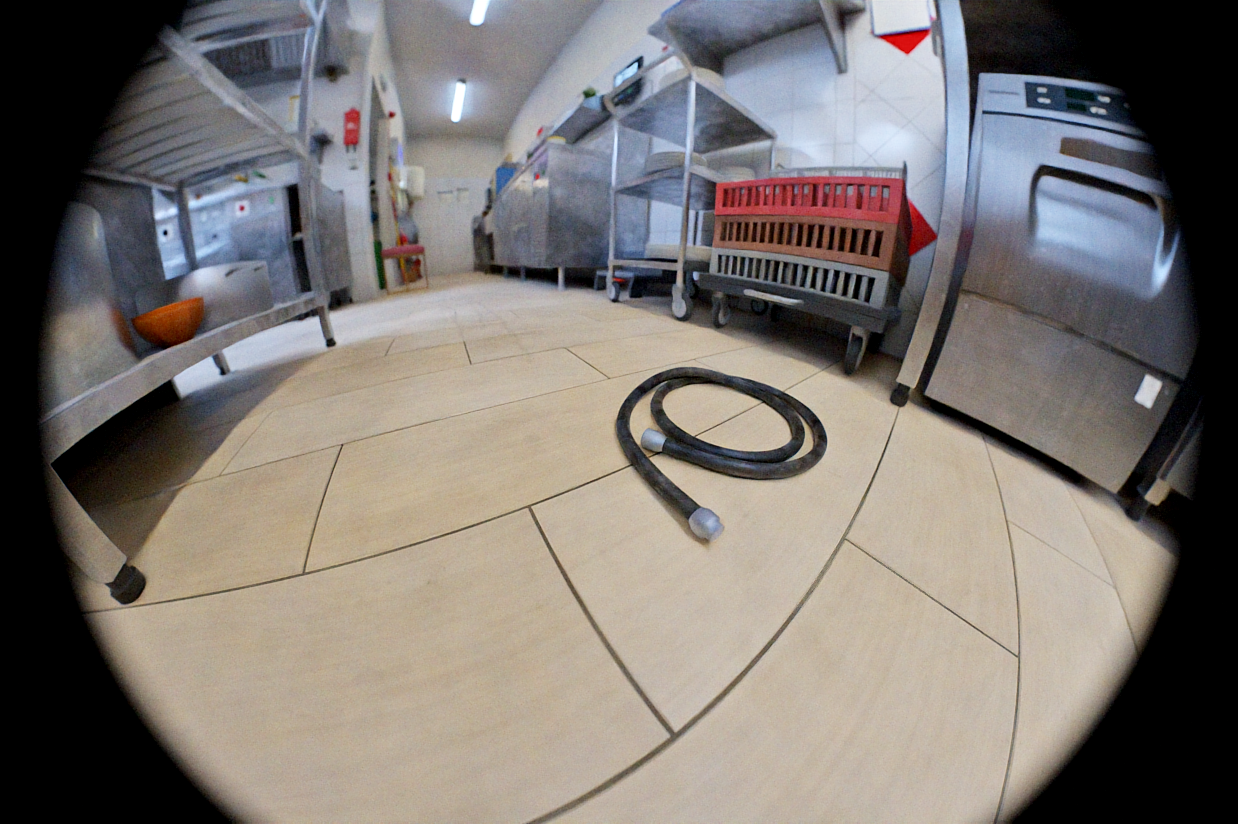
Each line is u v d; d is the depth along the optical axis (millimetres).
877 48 407
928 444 307
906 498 220
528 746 75
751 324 1004
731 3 528
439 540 184
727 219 699
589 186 1411
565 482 260
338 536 161
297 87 737
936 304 324
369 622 112
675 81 663
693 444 300
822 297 531
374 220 3620
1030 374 214
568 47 1883
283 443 243
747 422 369
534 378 473
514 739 77
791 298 596
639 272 1509
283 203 830
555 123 2483
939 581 129
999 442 291
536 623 140
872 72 475
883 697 75
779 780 54
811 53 598
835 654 109
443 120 3180
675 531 213
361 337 727
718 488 257
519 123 3446
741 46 777
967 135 177
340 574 134
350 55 828
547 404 394
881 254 409
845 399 446
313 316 1224
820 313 545
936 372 370
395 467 249
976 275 268
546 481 259
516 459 284
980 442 298
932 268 314
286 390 376
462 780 52
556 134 2036
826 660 107
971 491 207
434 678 96
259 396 342
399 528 185
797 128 814
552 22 1524
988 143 165
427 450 282
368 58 941
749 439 333
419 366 508
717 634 135
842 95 607
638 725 89
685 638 135
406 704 78
